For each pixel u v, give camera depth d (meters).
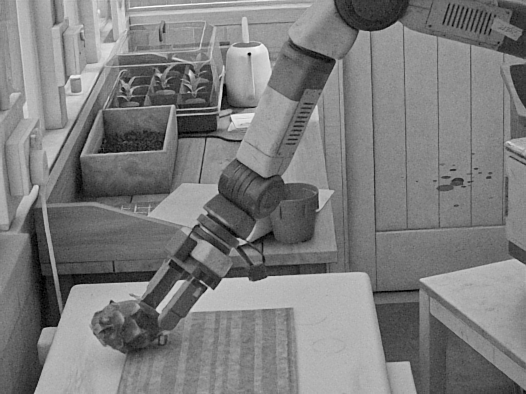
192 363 1.739
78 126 2.518
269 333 1.817
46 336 1.905
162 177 2.395
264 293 1.965
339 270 3.911
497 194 3.883
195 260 1.757
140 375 1.712
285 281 2.004
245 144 1.775
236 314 1.886
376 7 1.678
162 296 1.824
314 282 1.994
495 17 1.720
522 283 1.985
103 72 2.942
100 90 2.788
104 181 2.397
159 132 2.669
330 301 1.922
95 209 2.070
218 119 2.821
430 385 2.059
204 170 2.527
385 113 3.803
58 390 1.692
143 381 1.695
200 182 2.459
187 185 2.440
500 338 1.806
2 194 1.925
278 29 3.662
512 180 1.904
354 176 3.857
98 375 1.729
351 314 1.874
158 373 1.716
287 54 1.721
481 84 3.769
